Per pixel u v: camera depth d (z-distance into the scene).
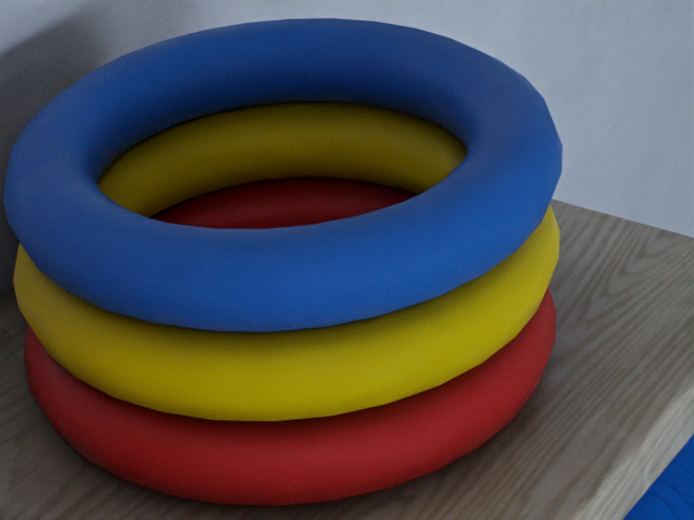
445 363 0.470
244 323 0.452
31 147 0.506
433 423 0.480
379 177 0.574
